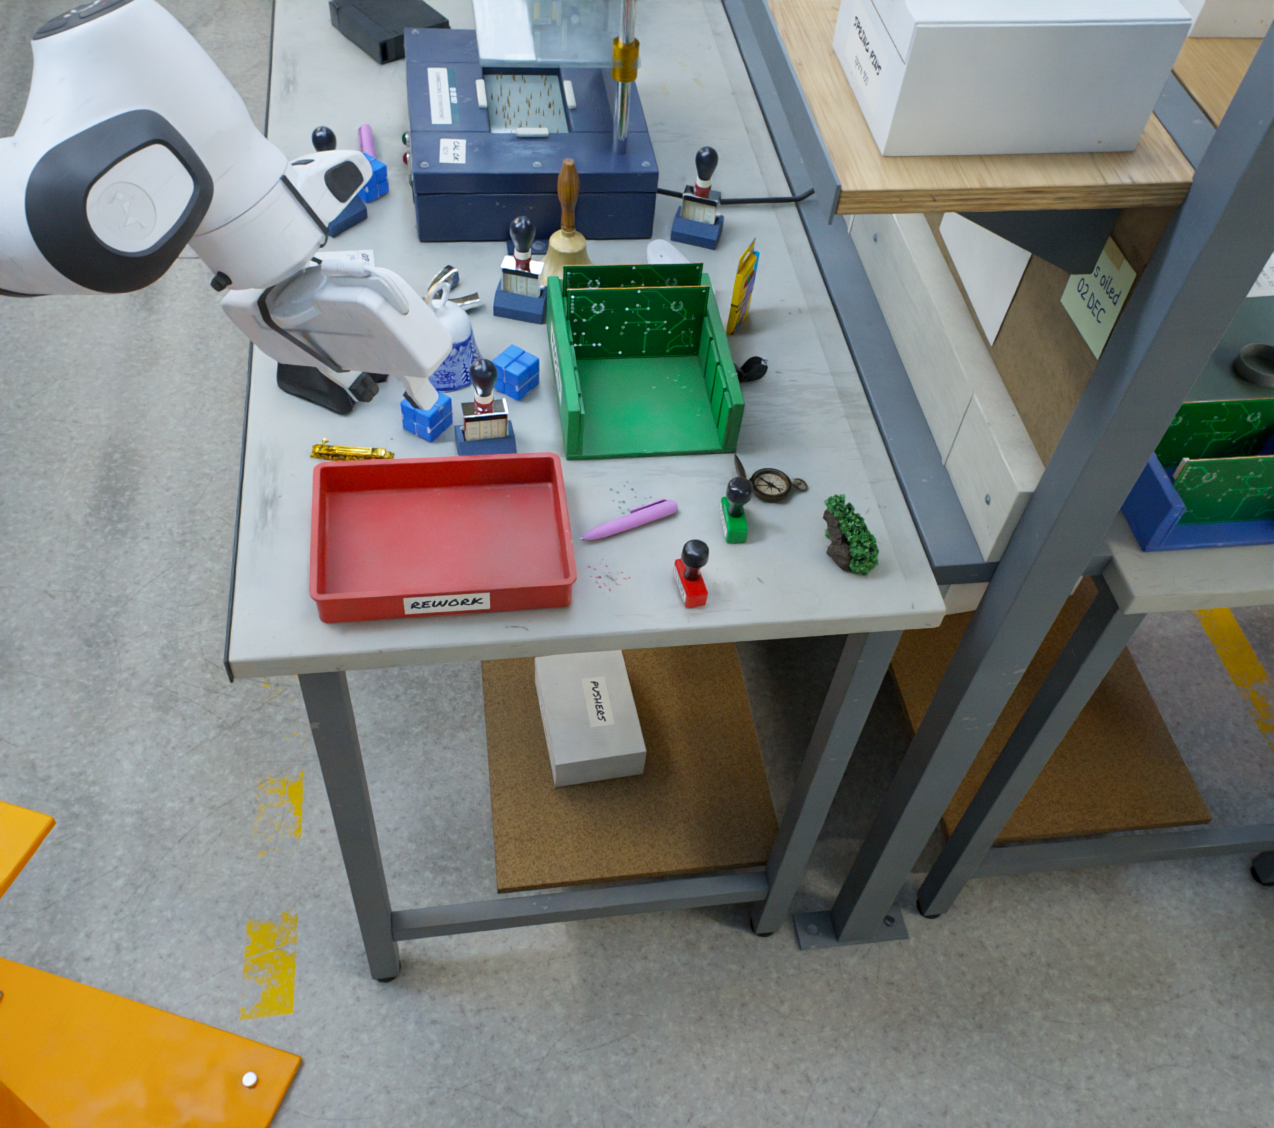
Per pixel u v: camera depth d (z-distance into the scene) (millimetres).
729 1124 1758
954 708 1407
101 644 2174
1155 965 1970
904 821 1619
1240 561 1307
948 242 1393
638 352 1412
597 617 1184
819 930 1946
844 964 1921
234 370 2643
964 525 1298
